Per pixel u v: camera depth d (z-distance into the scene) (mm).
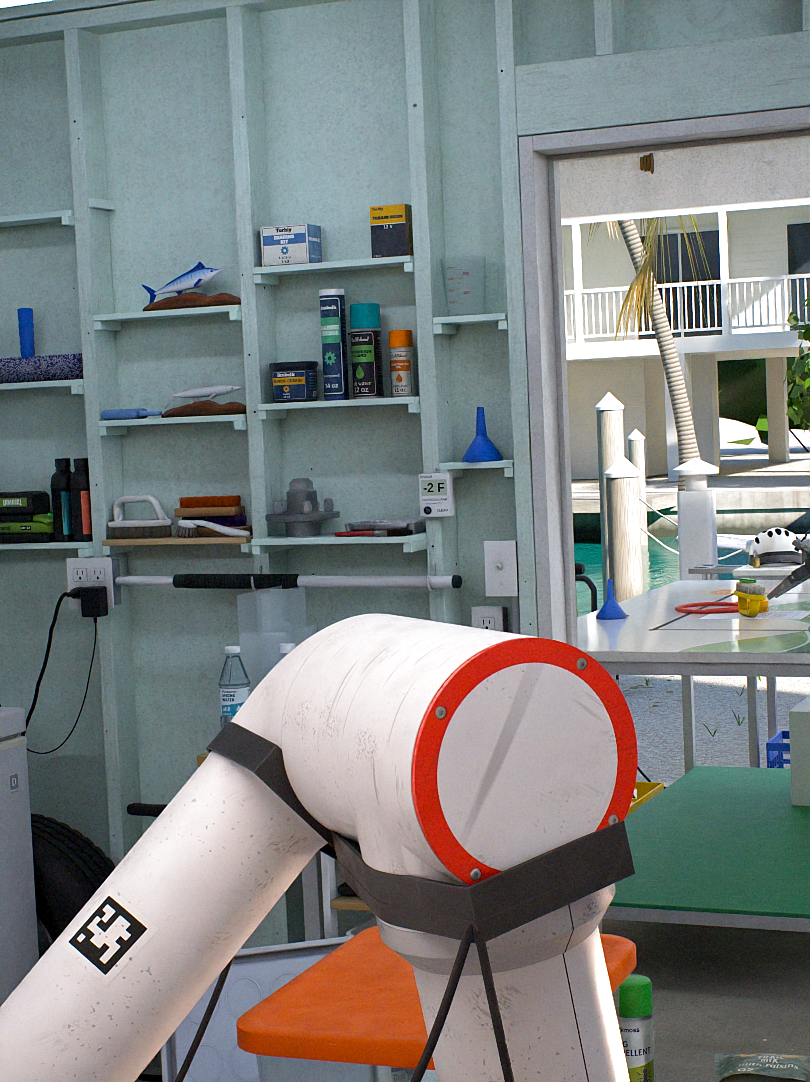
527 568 3943
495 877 847
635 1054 2158
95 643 4284
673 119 3752
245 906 976
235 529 4189
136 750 4437
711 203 7101
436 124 4013
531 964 880
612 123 3797
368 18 4076
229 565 4314
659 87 3755
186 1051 3729
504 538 4052
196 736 4383
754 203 7064
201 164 4259
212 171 4250
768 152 7004
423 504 3997
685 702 6835
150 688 4420
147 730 4433
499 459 3978
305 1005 1863
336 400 4057
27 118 4424
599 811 878
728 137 3801
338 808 917
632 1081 2161
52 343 4448
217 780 989
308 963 3676
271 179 4195
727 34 3784
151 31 4281
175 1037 3746
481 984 884
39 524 4374
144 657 4420
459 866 844
